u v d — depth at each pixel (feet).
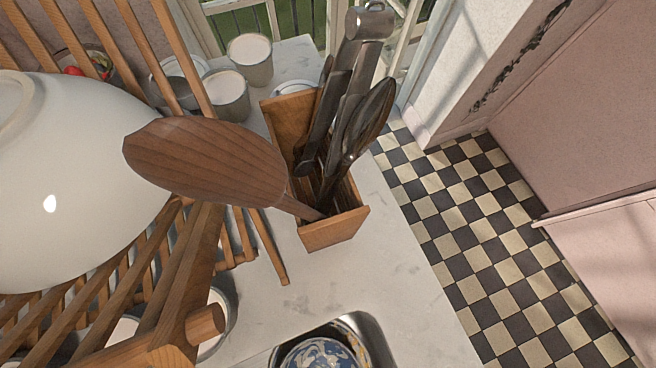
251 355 1.001
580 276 3.743
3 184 0.381
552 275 3.948
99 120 0.467
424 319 1.057
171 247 1.149
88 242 0.454
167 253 0.998
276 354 1.564
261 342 1.017
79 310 0.404
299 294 1.085
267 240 0.985
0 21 0.994
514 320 3.706
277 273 1.057
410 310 1.069
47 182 0.403
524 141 4.111
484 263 3.997
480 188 4.471
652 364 3.266
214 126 0.277
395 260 1.144
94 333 0.344
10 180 0.384
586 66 3.046
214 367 0.984
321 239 0.888
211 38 2.360
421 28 5.899
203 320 0.305
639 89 2.702
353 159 0.707
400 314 1.063
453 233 4.166
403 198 4.378
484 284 3.881
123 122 0.496
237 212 1.063
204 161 0.293
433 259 4.007
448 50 3.371
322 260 1.138
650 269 2.934
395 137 4.839
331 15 2.616
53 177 0.407
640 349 3.334
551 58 3.353
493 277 3.921
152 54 0.708
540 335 3.641
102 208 0.451
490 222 4.246
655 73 2.561
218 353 1.001
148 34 1.339
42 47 0.644
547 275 3.951
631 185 3.040
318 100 0.851
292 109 0.921
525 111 3.925
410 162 4.643
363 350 1.580
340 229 0.829
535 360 3.527
